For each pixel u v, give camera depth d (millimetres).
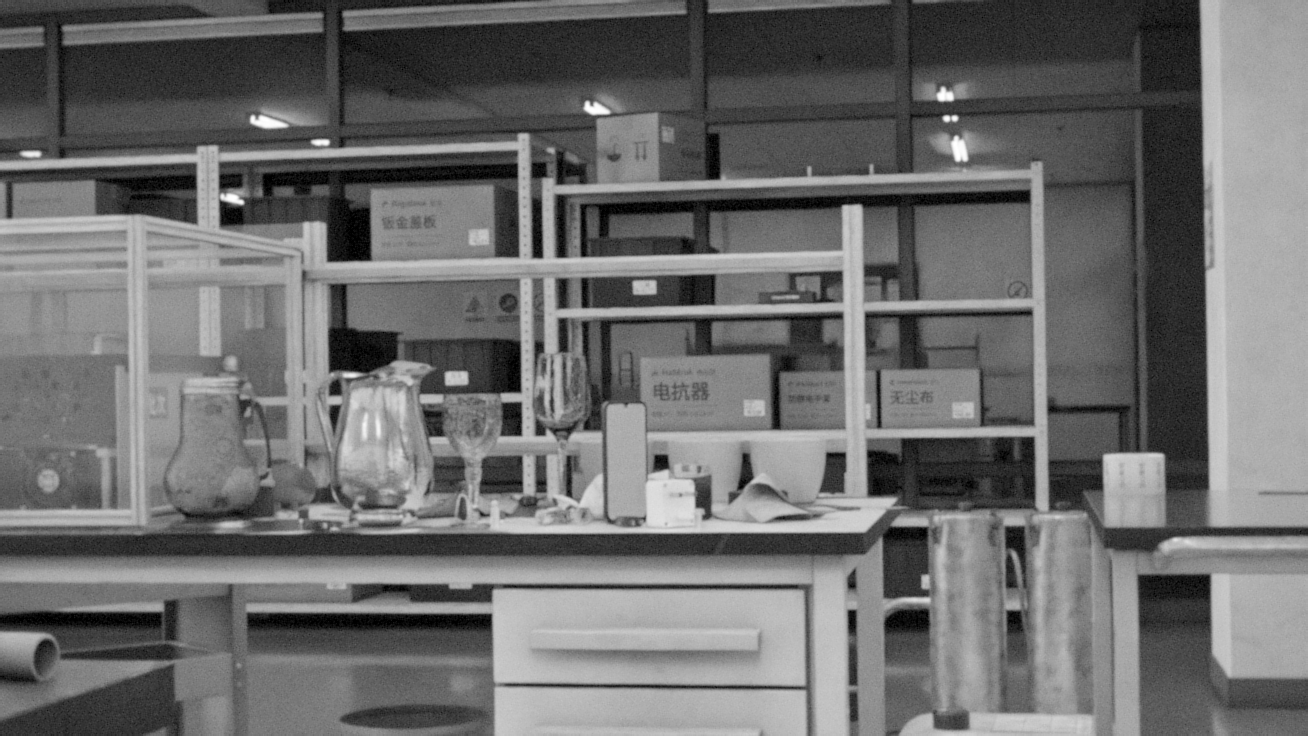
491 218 8197
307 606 8276
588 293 10708
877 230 10444
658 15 8588
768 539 2625
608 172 8204
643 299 8131
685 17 9452
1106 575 3403
